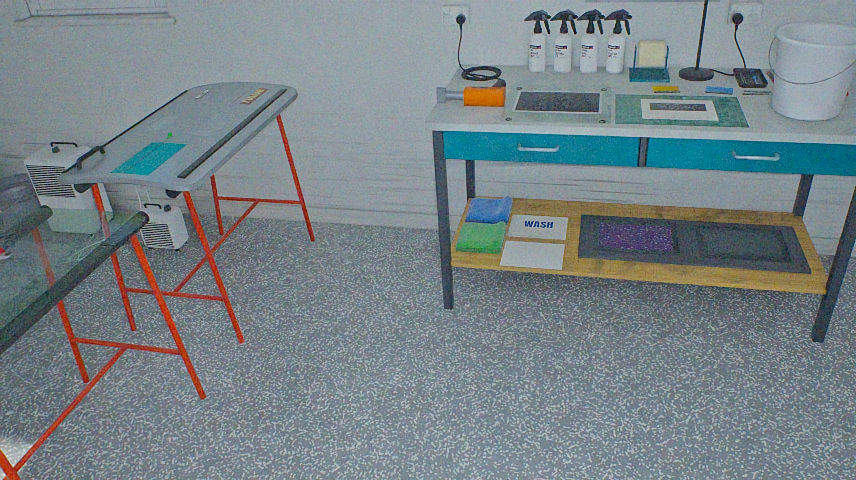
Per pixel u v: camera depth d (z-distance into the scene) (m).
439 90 2.682
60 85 3.723
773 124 2.341
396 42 3.160
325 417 2.539
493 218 3.178
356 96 3.353
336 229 3.723
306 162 3.625
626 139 2.433
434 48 3.134
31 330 3.115
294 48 3.292
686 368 2.633
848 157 2.286
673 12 2.817
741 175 3.119
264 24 3.261
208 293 3.279
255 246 3.625
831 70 2.221
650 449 2.312
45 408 2.670
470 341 2.855
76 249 3.723
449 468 2.302
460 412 2.517
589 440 2.364
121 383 2.769
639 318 2.910
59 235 3.872
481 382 2.643
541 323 2.925
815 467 2.201
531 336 2.857
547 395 2.561
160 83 3.570
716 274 2.736
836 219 3.125
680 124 2.382
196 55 3.433
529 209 3.285
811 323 2.806
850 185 3.027
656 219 3.107
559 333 2.861
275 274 3.383
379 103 3.345
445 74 3.189
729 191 3.174
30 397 2.730
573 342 2.807
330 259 3.468
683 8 2.800
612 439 2.361
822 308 2.625
